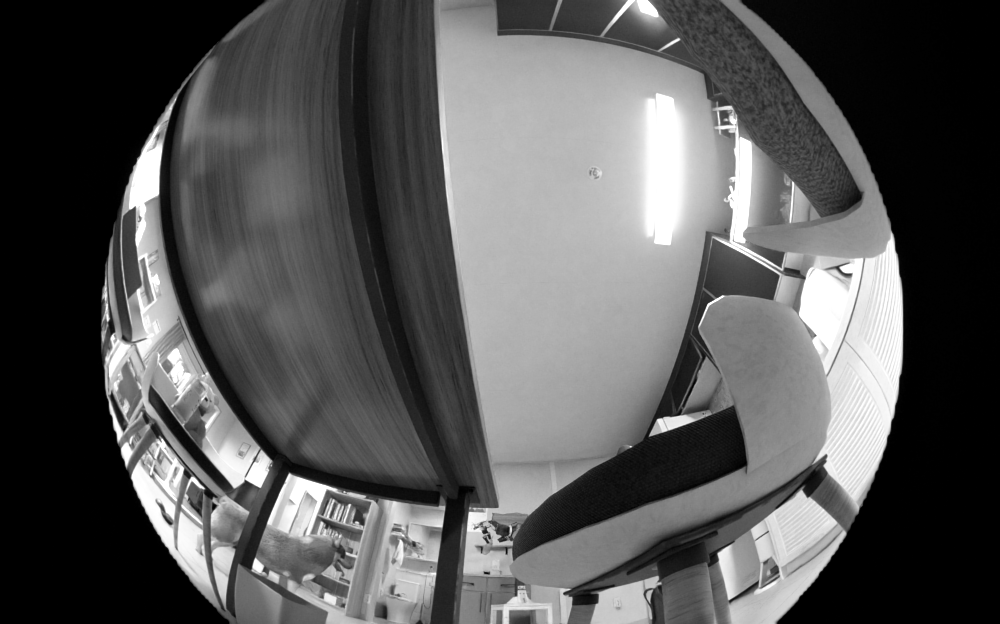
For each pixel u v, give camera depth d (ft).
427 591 9.006
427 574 9.896
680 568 0.332
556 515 0.577
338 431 1.682
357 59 0.550
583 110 4.668
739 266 4.673
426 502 1.923
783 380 0.440
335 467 1.999
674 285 6.716
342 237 1.008
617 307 7.126
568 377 8.352
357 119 0.683
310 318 1.211
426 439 1.432
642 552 0.458
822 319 2.027
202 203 0.806
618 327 7.435
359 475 2.016
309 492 11.097
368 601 5.074
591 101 4.527
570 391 8.648
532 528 0.641
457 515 1.783
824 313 1.964
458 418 1.517
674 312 7.135
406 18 0.516
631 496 0.480
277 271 1.074
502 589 5.306
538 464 10.663
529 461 10.729
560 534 0.558
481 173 5.549
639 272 6.597
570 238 6.260
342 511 7.636
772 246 0.490
